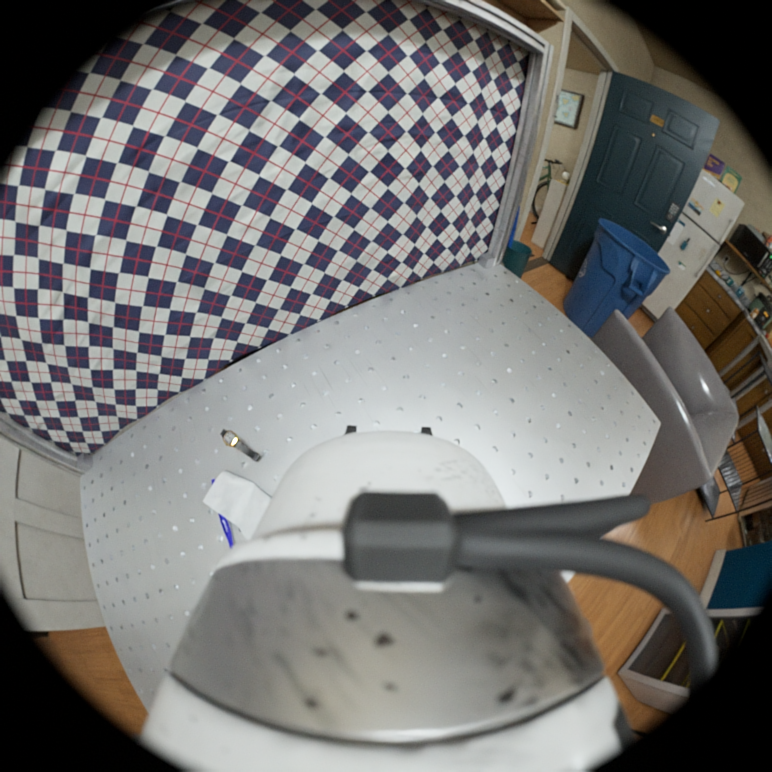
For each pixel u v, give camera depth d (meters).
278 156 0.268
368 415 0.459
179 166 0.192
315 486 0.055
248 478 0.389
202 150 0.195
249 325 0.484
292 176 0.307
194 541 0.315
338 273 0.522
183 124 0.148
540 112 0.311
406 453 0.064
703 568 0.499
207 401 0.469
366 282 0.585
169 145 0.159
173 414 0.449
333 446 0.071
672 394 0.466
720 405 0.474
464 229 0.604
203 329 0.424
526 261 1.380
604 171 1.080
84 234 0.149
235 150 0.223
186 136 0.164
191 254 0.306
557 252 1.940
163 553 0.290
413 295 0.638
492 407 0.467
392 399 0.477
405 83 0.235
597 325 1.429
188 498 0.357
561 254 1.915
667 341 0.752
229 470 0.394
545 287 1.854
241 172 0.256
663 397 0.498
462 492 0.053
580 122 1.453
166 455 0.397
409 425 0.449
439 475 0.058
